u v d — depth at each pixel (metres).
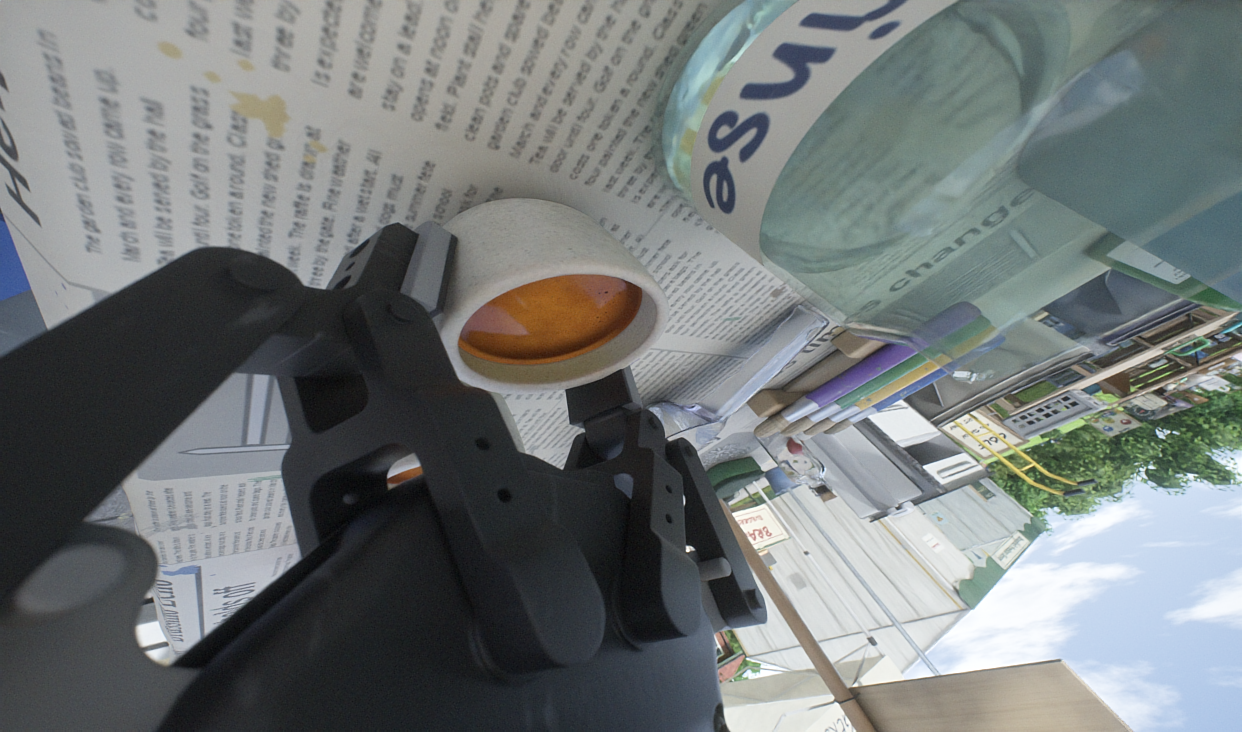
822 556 5.140
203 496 0.205
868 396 0.370
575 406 0.130
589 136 0.118
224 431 0.170
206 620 0.369
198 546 0.247
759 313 0.236
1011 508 7.007
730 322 0.233
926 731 0.862
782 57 0.079
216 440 0.173
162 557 0.246
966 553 7.376
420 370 0.063
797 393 0.364
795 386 0.349
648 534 0.075
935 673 3.266
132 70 0.078
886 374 0.325
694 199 0.114
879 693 0.933
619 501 0.084
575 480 0.078
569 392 0.135
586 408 0.127
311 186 0.105
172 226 0.102
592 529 0.072
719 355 0.264
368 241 0.088
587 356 0.135
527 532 0.053
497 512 0.052
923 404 2.175
